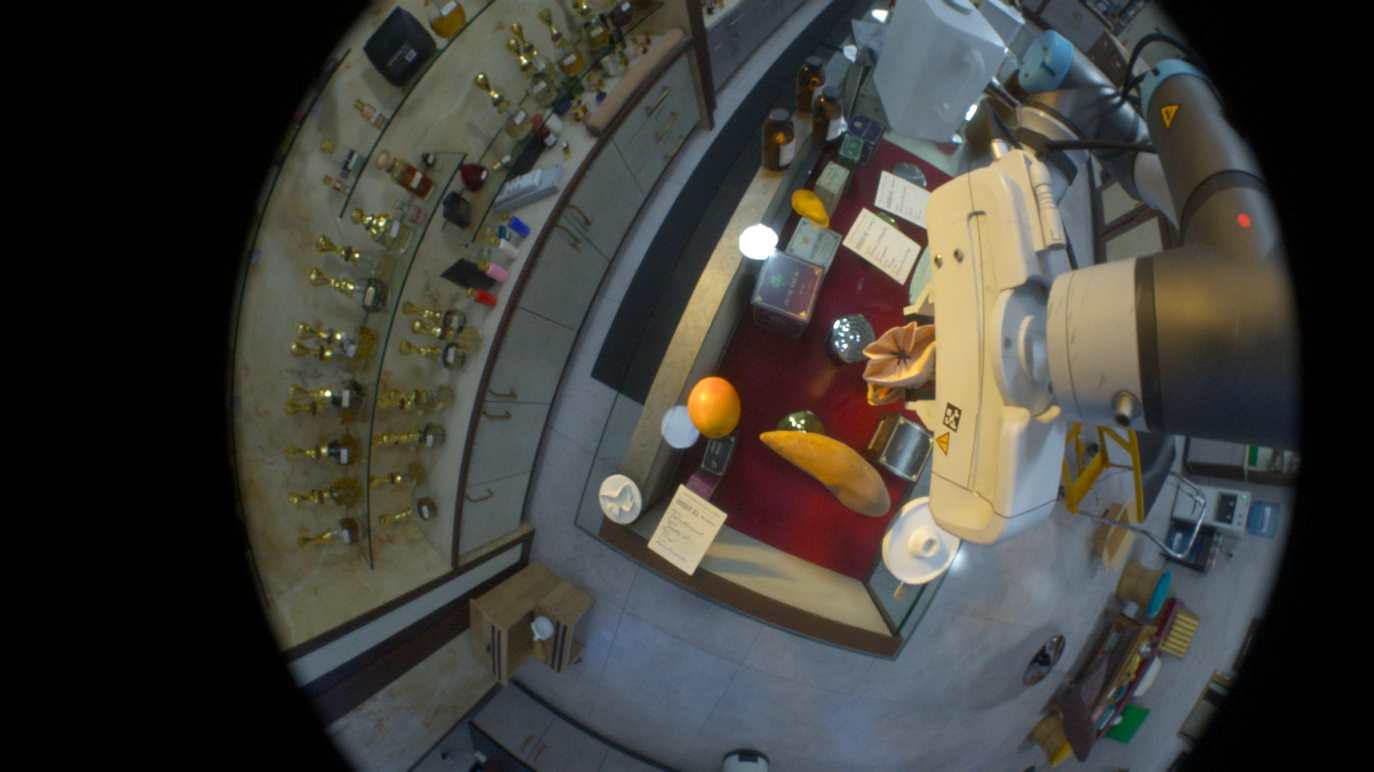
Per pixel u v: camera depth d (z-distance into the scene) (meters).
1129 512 1.161
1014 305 0.124
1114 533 1.263
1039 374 0.127
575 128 0.774
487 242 0.762
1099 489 1.295
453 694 0.642
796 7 1.379
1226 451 0.716
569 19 0.519
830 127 0.406
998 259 0.130
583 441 1.305
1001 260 0.128
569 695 1.254
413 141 0.342
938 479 0.182
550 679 1.257
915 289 0.309
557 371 1.190
